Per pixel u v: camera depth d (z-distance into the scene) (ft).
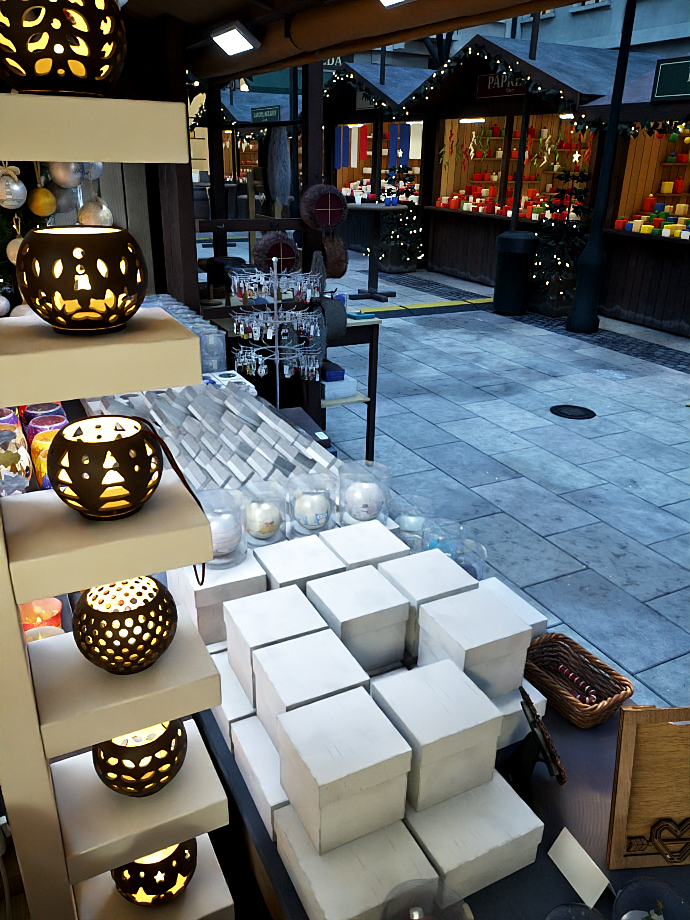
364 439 14.918
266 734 3.055
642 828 2.722
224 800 2.286
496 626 3.223
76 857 2.098
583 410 16.923
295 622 3.219
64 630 3.462
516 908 2.582
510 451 14.515
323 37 6.675
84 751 2.770
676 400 17.797
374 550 3.820
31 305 1.642
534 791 3.060
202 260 12.382
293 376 12.379
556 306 26.653
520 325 25.389
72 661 2.126
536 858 2.768
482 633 3.173
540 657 3.764
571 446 14.802
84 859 2.114
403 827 2.647
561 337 23.810
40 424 6.080
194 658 2.150
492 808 2.732
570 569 10.363
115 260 1.606
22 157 1.403
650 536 11.329
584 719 3.349
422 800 2.693
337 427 15.541
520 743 3.068
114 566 1.813
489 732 2.715
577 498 12.542
